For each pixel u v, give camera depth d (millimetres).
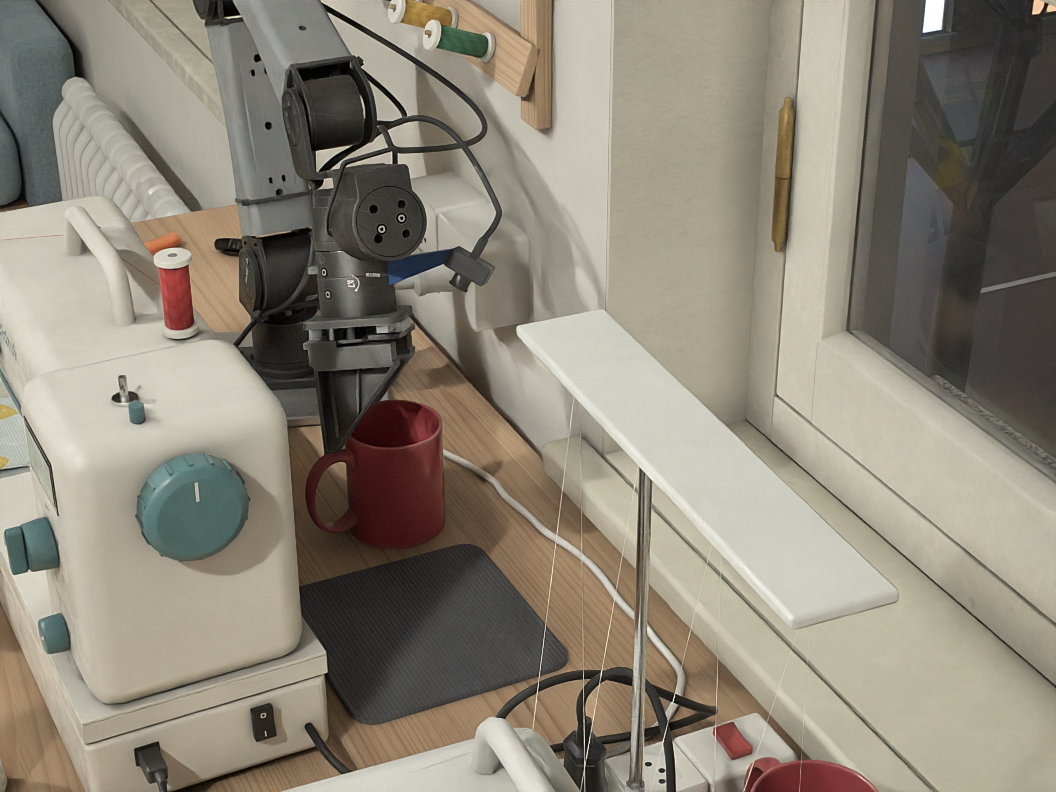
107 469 1143
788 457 1601
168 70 2743
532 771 833
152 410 1173
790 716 1310
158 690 1236
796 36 1453
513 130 1637
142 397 1187
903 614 1401
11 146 3278
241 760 1290
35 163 3300
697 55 1467
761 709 1366
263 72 1673
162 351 1242
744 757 1255
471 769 895
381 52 1901
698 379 1614
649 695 1154
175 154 2814
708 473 744
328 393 1509
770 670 1342
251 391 1194
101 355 1239
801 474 1577
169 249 1246
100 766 1237
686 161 1507
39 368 1240
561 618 1465
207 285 1992
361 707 1363
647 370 820
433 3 1674
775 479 740
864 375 1467
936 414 1402
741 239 1567
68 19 3345
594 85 1473
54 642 1238
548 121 1557
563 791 883
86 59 3274
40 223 1424
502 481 1644
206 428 1167
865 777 1241
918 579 1441
